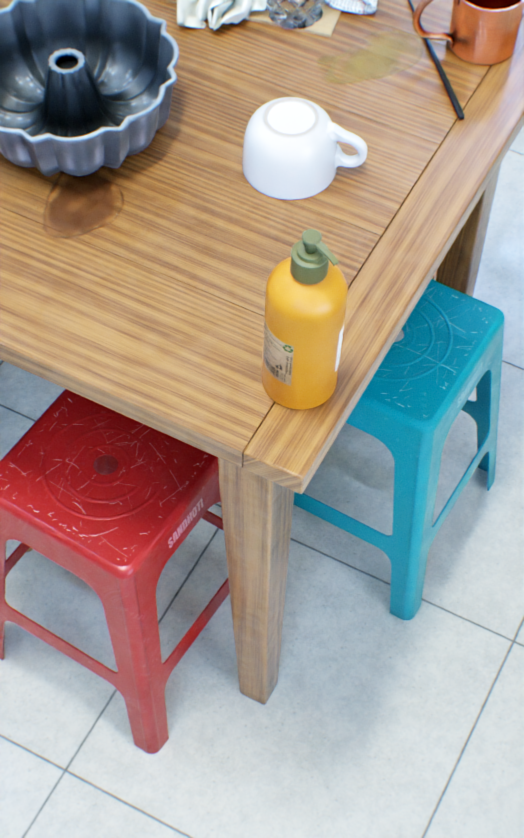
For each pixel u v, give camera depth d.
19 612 1.920
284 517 1.652
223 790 1.965
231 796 1.960
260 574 1.711
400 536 1.974
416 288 1.527
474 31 1.698
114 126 1.650
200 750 1.999
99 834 1.928
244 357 1.469
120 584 1.673
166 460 1.750
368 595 2.146
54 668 2.071
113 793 1.961
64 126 1.632
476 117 1.685
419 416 1.793
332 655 2.087
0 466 1.744
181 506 1.713
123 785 1.968
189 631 1.905
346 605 2.136
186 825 1.936
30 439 1.768
